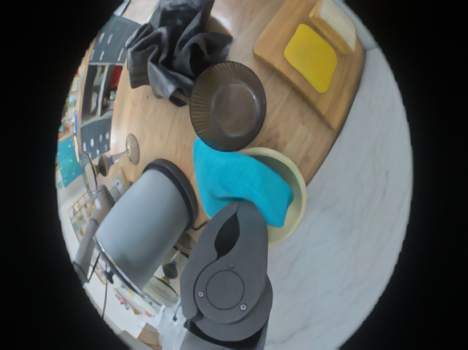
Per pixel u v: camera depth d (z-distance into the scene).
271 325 0.098
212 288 0.059
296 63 0.132
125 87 0.191
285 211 0.159
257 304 0.054
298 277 0.126
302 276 0.121
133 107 0.210
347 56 0.093
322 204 0.158
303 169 0.211
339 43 0.080
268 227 0.217
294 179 0.163
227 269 0.071
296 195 0.174
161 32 0.103
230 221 0.121
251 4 0.108
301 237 0.168
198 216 0.287
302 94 0.162
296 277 0.129
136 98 0.202
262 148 0.141
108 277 0.058
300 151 0.201
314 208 0.172
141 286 0.098
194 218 0.263
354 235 0.077
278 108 0.183
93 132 0.613
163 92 0.124
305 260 0.134
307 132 0.187
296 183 0.162
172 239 0.191
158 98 0.190
